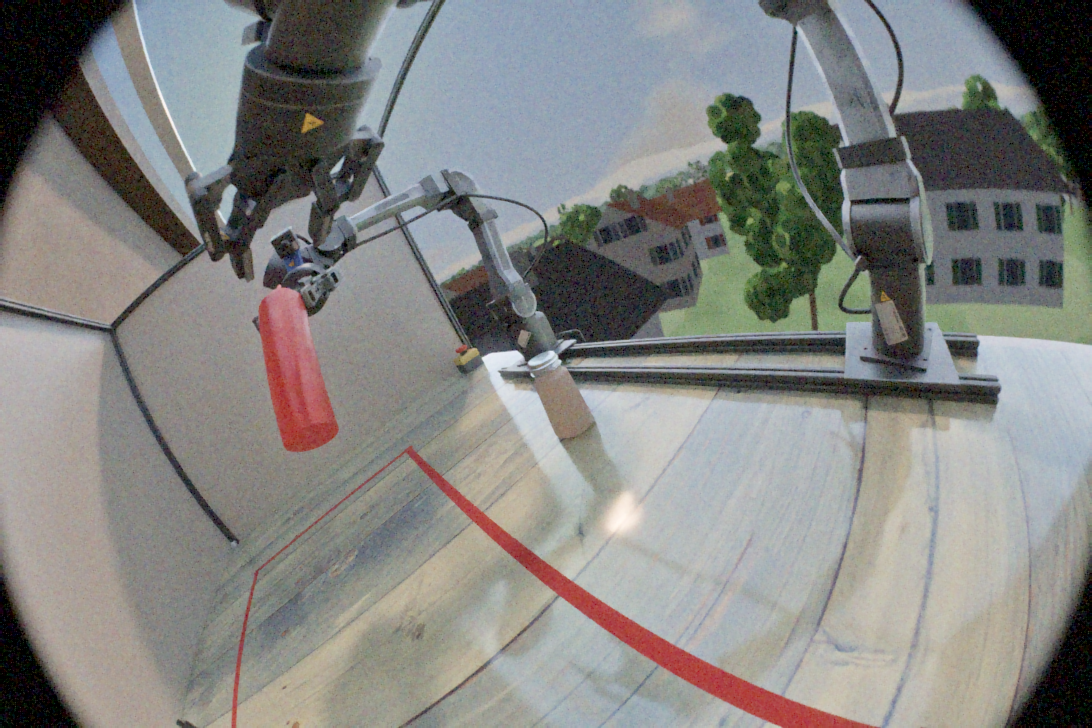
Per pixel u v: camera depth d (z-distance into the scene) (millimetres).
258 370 729
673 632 158
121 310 453
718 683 115
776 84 4755
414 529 387
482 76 7975
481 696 161
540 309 13858
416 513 421
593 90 7906
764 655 115
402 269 982
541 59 7277
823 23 75
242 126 72
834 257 6652
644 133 8480
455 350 1019
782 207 7284
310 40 53
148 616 176
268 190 115
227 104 4751
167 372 527
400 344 1001
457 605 249
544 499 337
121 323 387
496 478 415
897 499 129
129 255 520
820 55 104
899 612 77
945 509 93
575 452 388
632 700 129
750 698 97
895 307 169
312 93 74
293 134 88
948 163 2030
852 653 81
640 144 8853
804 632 111
